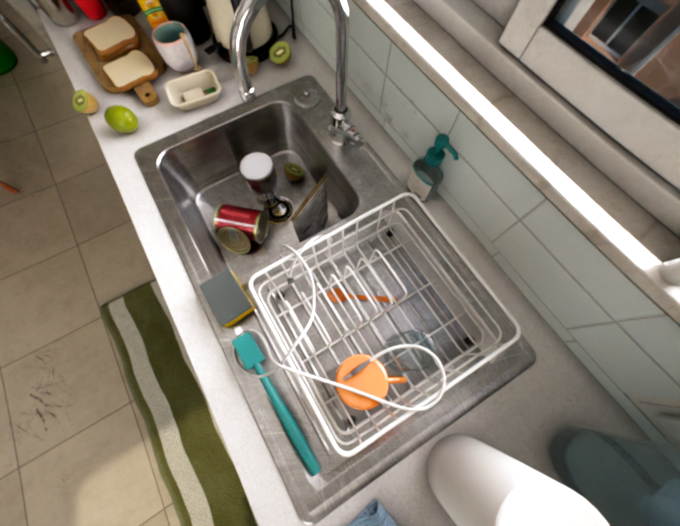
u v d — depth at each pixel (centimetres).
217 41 81.5
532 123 44.5
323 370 53.7
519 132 44.0
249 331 58.7
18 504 125.1
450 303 59.6
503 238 57.0
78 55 84.5
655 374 44.3
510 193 50.1
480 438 51.6
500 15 46.3
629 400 50.8
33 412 136.0
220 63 83.2
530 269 54.8
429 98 55.4
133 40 80.8
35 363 143.0
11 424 134.7
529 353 55.9
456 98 47.4
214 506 122.5
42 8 84.6
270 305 57.7
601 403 53.3
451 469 41.9
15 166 181.3
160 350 143.5
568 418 52.5
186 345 57.5
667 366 42.2
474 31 47.0
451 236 64.5
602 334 48.4
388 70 61.6
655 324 40.5
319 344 57.7
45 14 90.0
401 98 62.5
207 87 79.6
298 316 59.6
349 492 48.9
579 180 41.0
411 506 48.5
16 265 159.9
